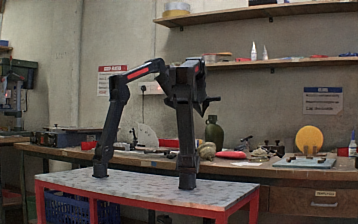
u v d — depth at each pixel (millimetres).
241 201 1181
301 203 1372
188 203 1092
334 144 1935
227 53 2120
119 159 1799
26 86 3154
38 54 3262
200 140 2247
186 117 1246
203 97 1513
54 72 3004
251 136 2040
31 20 3363
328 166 1345
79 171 1611
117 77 1539
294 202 1388
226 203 1074
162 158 1776
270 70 2151
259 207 1462
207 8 2380
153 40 2576
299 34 2064
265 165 1518
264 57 2080
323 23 1989
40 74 3229
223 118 2295
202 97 1510
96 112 2836
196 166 1294
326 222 1922
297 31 2071
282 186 1428
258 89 2186
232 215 2230
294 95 2071
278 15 2108
